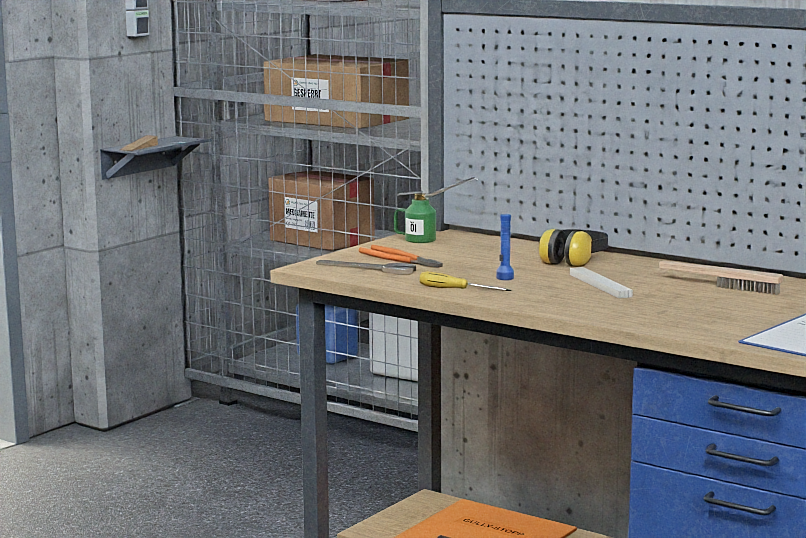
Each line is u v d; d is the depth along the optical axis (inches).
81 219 195.67
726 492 119.27
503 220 135.12
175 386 210.92
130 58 196.23
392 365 203.83
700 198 139.15
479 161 152.67
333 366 210.04
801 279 135.53
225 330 210.21
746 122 135.11
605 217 145.38
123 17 194.32
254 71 219.15
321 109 198.15
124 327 201.59
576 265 140.60
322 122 198.56
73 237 197.23
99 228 195.73
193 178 217.58
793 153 133.06
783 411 115.11
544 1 144.51
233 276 227.15
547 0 144.30
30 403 198.44
